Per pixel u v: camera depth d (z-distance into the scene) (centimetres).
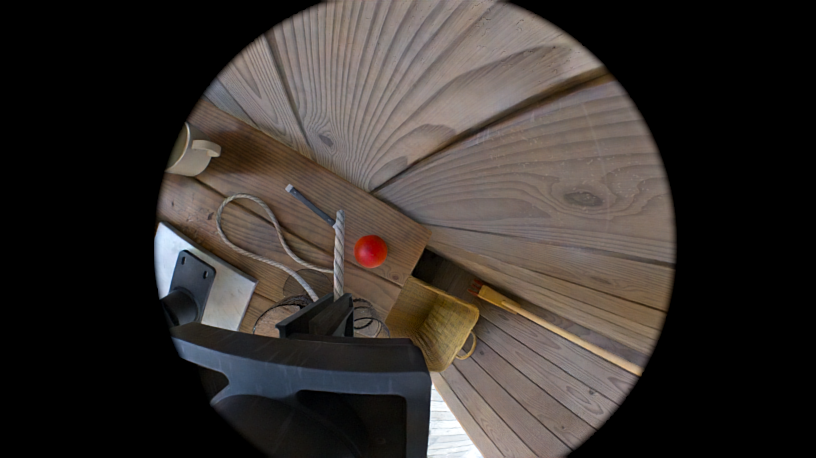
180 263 22.0
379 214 36.4
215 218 25.9
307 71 9.6
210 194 24.9
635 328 25.2
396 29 5.3
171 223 22.4
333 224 33.2
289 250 30.9
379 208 36.2
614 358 44.5
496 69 5.4
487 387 97.6
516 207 14.6
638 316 19.1
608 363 57.1
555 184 9.5
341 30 6.0
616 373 52.4
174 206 22.3
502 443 71.8
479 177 13.5
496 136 8.8
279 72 10.8
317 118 16.3
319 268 33.2
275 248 30.5
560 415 60.9
